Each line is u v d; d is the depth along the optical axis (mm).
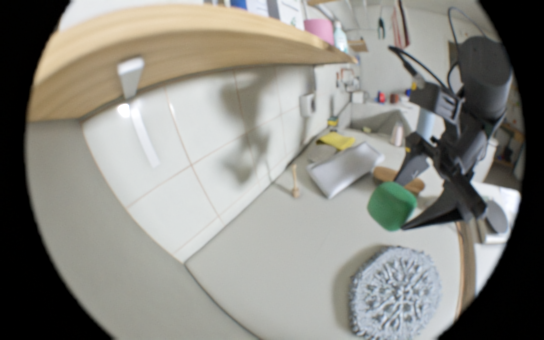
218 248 281
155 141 191
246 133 358
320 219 326
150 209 188
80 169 62
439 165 100
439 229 178
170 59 91
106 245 51
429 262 126
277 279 212
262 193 439
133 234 122
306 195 406
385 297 117
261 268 236
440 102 69
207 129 270
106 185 118
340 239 267
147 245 142
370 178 412
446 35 846
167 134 207
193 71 199
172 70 135
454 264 84
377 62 2004
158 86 177
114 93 97
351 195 372
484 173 562
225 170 323
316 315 135
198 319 76
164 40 52
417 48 1391
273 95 413
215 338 56
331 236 279
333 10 811
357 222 293
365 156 419
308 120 632
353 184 407
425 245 170
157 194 200
